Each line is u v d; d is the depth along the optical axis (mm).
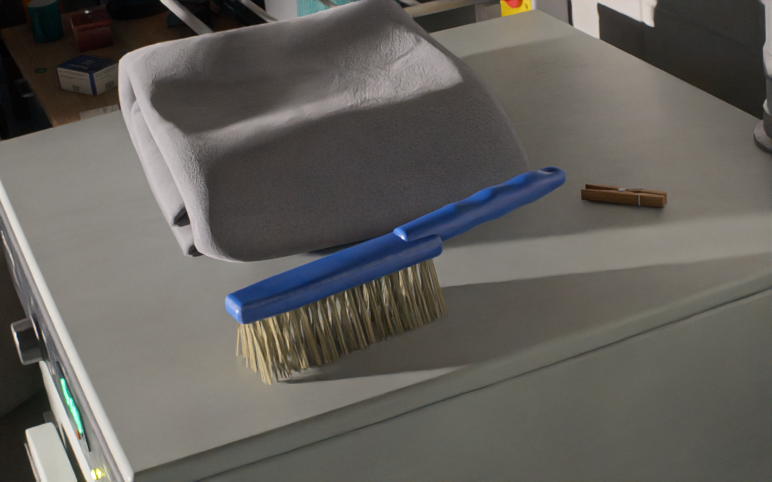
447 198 1143
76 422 1101
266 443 915
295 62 1311
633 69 1450
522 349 978
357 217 1126
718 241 1090
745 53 1428
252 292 966
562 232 1132
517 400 991
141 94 1275
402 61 1292
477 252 1116
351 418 935
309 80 1279
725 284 1032
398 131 1166
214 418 937
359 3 1391
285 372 982
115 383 990
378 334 1016
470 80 1220
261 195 1115
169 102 1255
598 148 1275
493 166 1157
